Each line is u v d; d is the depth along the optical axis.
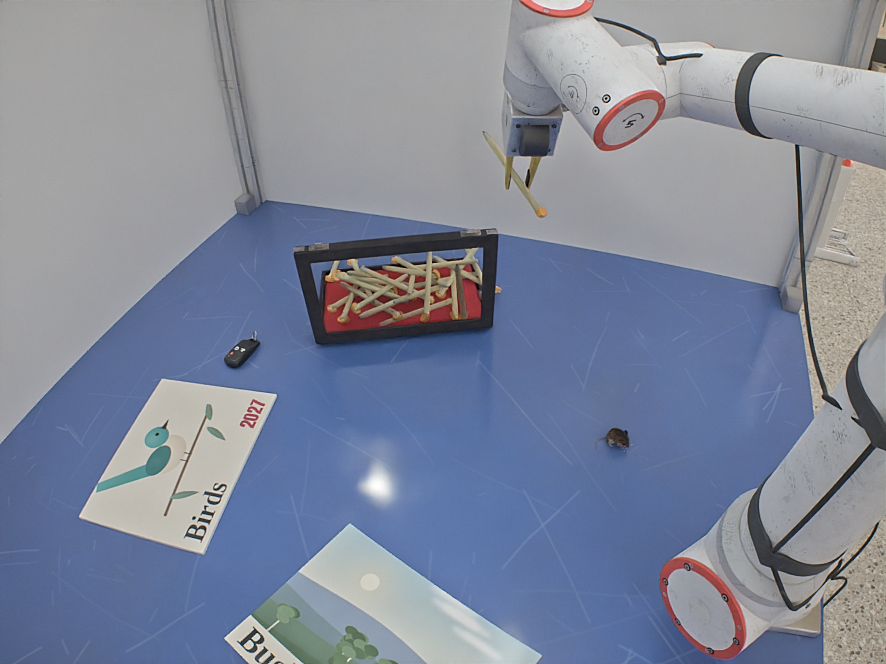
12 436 0.888
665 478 0.801
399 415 0.917
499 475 0.824
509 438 0.873
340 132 1.282
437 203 1.314
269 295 1.167
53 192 0.903
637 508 0.767
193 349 1.052
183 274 1.243
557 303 1.112
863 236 2.615
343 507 0.791
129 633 0.635
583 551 0.724
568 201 1.197
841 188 2.242
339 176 1.359
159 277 1.225
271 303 1.147
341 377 0.984
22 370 0.908
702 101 0.503
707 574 0.463
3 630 0.617
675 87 0.516
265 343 1.057
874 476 0.301
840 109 0.375
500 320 1.080
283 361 1.019
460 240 0.888
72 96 0.884
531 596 0.681
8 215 0.820
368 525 0.769
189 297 1.176
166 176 1.175
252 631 0.644
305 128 1.306
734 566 0.434
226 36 1.174
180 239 1.265
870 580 1.283
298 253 0.873
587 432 0.874
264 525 0.770
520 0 0.514
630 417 0.891
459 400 0.936
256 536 0.756
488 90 1.106
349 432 0.894
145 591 0.684
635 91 0.479
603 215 1.187
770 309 1.075
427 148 1.235
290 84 1.244
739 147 0.990
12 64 0.747
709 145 1.011
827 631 1.199
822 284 2.305
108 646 0.618
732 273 1.153
